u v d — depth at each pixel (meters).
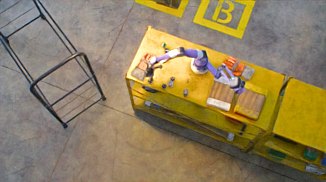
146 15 4.495
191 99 3.189
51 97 4.218
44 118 4.148
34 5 4.573
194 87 3.220
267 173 3.915
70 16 4.516
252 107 3.073
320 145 3.048
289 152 3.456
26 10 4.555
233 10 4.488
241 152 3.987
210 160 3.970
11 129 4.119
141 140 4.050
